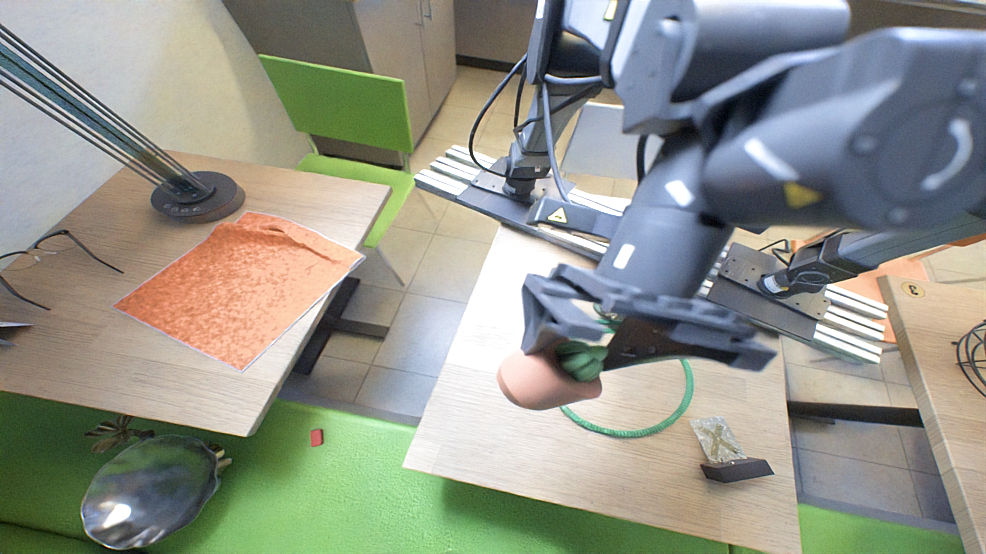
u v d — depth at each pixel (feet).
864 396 4.280
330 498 2.281
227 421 1.696
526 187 2.200
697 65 0.459
